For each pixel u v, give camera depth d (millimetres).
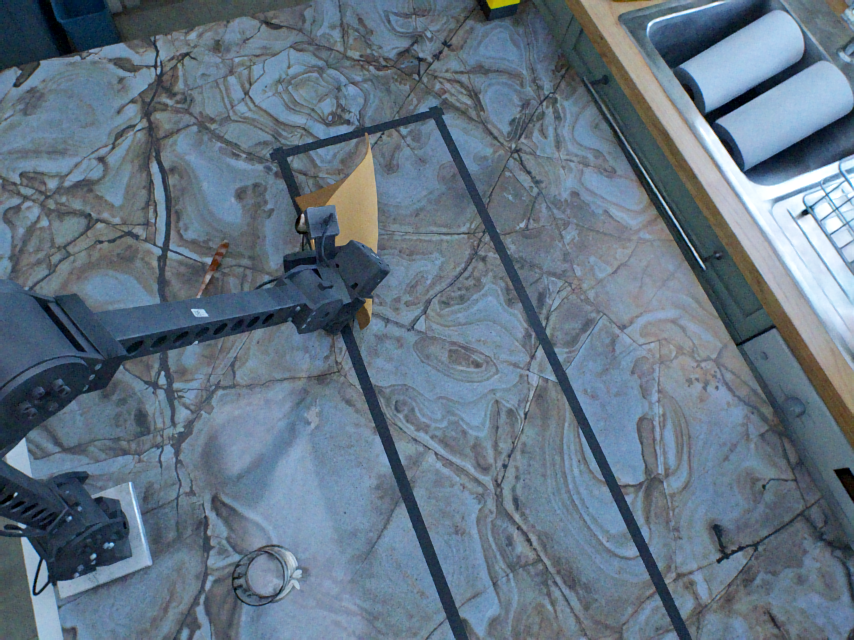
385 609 867
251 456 925
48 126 1097
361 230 1019
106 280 1003
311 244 958
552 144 1189
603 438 987
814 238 1104
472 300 1053
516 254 1094
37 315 418
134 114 1123
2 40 1798
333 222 842
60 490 695
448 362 1009
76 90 1130
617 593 904
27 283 988
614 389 1019
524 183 1150
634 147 1322
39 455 896
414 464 944
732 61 1272
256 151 1119
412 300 1042
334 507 910
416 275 1060
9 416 399
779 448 1009
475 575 895
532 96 1227
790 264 1069
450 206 1116
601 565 916
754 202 1112
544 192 1147
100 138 1098
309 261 903
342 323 849
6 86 1119
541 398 1002
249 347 986
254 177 1099
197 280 1018
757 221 1096
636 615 895
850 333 1033
